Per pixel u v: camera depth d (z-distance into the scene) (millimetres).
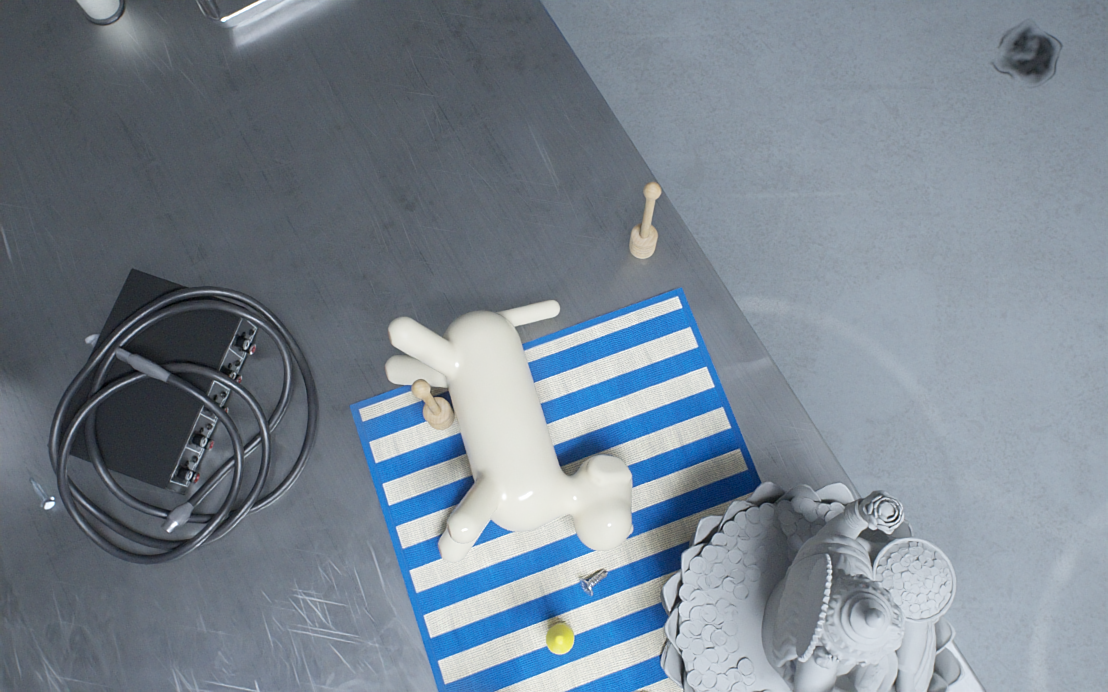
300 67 824
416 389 638
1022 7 1728
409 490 733
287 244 786
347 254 783
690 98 1693
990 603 1483
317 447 746
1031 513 1515
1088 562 1496
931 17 1725
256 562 725
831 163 1661
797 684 552
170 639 713
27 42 833
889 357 1578
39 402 757
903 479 1530
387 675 705
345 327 768
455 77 820
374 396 751
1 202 798
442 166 800
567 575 716
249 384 758
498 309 770
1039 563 1497
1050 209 1635
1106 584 1488
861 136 1672
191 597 720
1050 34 1714
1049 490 1523
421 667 706
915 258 1618
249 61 826
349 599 718
